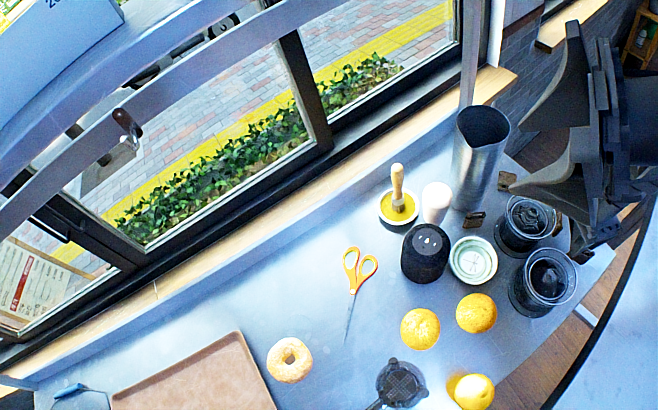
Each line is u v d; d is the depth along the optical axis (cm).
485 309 40.6
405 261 47.7
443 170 62.0
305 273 62.6
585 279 35.6
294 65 59.7
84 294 80.4
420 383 41.3
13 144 13.9
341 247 62.6
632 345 24.4
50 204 57.5
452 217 55.4
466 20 43.6
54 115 14.1
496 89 72.5
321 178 81.3
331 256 62.4
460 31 74.5
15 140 13.9
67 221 57.6
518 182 19.2
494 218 50.9
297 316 57.8
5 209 33.8
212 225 82.2
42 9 14.9
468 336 42.0
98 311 84.8
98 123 32.8
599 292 79.5
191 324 65.9
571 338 77.8
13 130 15.4
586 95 14.4
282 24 33.6
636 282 28.6
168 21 13.6
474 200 50.3
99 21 17.1
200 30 14.5
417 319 45.1
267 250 67.1
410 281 52.4
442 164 62.9
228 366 56.5
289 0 31.8
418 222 58.2
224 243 81.9
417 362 43.6
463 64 51.4
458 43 77.7
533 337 36.1
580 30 11.6
